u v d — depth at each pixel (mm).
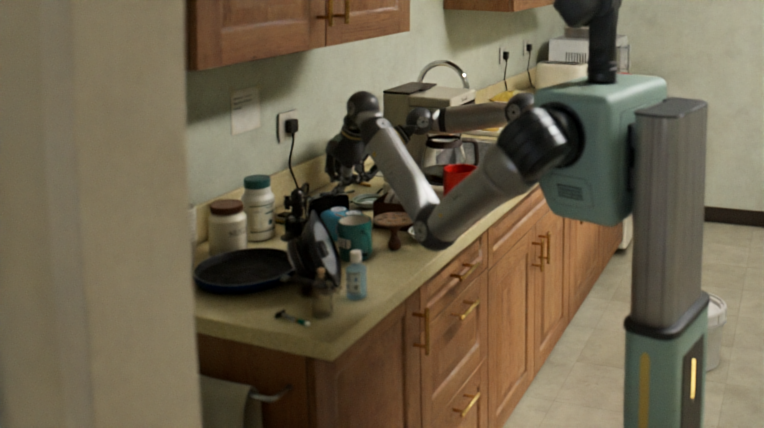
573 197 1559
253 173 2162
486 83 3837
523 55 4336
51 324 867
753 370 3116
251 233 1962
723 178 4885
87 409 846
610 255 4005
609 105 1505
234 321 1533
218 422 1462
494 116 2083
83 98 834
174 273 972
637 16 4966
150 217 933
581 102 1521
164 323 954
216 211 1833
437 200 1683
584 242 3486
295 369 1492
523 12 4324
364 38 2125
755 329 3475
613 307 3675
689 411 1590
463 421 2203
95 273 850
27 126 857
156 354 940
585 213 1564
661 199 1507
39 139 854
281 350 1498
